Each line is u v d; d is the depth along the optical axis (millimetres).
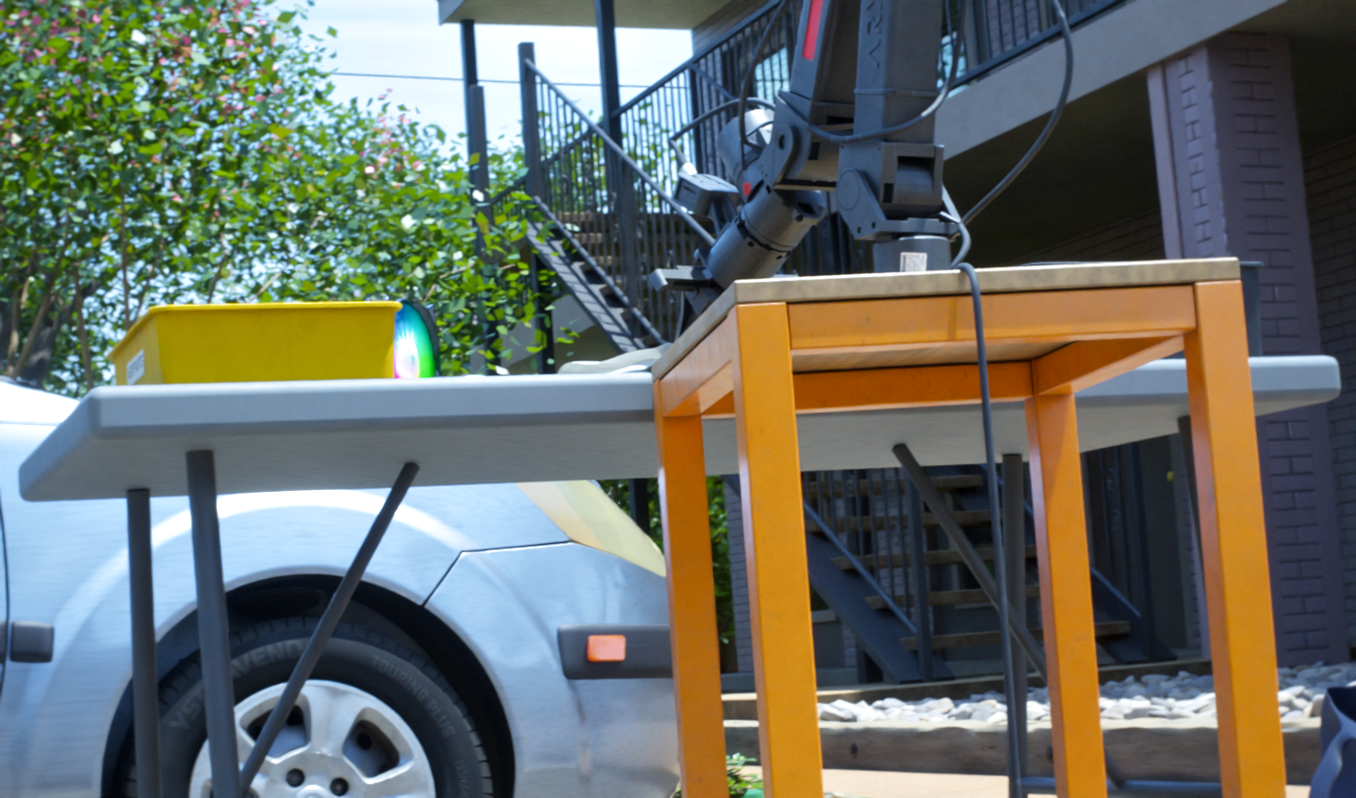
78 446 1973
